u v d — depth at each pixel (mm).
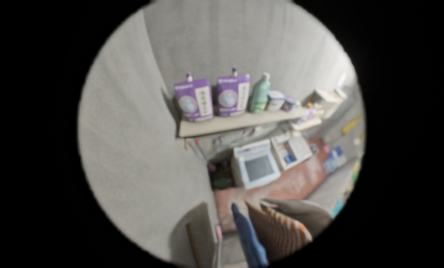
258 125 946
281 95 480
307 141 2133
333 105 660
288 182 1542
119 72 118
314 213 108
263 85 391
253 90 434
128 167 142
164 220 179
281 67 431
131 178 140
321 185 1201
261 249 76
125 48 109
